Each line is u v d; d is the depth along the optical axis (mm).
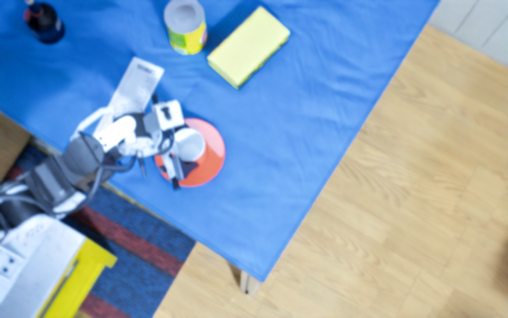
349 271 2074
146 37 1387
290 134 1342
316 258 2082
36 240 1593
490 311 2052
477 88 2228
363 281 2067
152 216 2099
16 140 2156
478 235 2108
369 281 2068
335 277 2069
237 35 1347
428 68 2242
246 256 1282
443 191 2141
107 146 1064
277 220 1299
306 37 1394
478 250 2097
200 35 1320
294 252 2085
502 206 2132
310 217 2113
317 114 1353
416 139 2181
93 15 1397
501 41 2083
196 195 1308
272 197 1310
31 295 1572
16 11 1396
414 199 2133
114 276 2052
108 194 2114
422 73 2237
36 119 1340
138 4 1405
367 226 2109
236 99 1358
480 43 2154
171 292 2049
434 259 2088
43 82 1359
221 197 1308
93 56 1375
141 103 1351
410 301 2055
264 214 1302
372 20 1406
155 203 1303
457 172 2157
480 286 2070
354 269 2076
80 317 2021
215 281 2059
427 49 2258
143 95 1356
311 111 1355
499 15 1977
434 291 2064
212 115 1349
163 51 1380
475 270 2082
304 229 2103
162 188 1311
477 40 2148
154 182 1313
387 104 2208
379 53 1388
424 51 2256
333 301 2051
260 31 1350
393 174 2151
